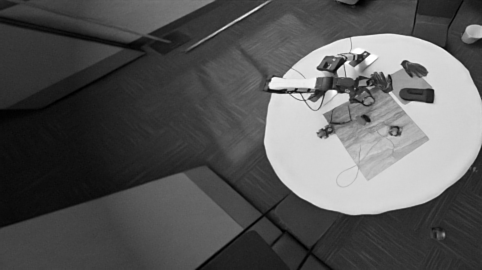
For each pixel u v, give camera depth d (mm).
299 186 833
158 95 1748
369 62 1168
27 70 1439
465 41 2096
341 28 2210
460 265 1209
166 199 1074
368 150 925
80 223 816
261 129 1612
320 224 967
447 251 1242
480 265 1211
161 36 2096
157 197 1061
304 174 868
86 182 1395
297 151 918
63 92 1665
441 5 1465
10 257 655
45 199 1339
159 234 915
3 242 676
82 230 800
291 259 1112
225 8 2338
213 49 2022
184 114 1664
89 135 1560
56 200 1337
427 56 1219
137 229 891
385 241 1261
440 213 1343
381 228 1295
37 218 768
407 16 2331
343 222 1307
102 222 853
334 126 980
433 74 1152
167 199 1077
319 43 2091
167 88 1785
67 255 720
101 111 1662
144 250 837
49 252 705
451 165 897
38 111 1651
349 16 2311
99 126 1598
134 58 1892
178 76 1851
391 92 1086
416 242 1261
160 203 1040
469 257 1229
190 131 1592
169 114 1661
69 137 1549
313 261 1166
